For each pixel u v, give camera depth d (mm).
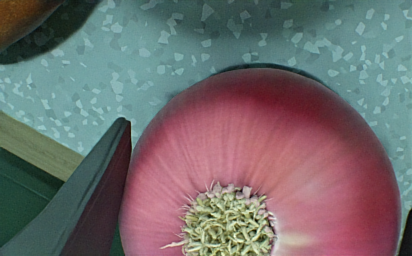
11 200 1370
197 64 130
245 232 73
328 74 125
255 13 117
